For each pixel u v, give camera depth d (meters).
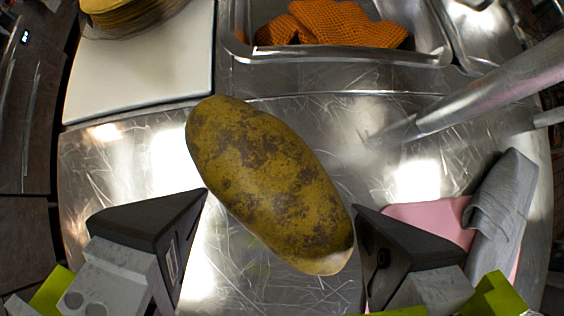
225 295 0.170
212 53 0.200
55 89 0.875
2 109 0.450
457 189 0.197
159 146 0.182
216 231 0.177
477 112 0.126
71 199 0.167
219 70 0.193
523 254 0.196
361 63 0.204
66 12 0.827
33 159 0.708
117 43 0.191
